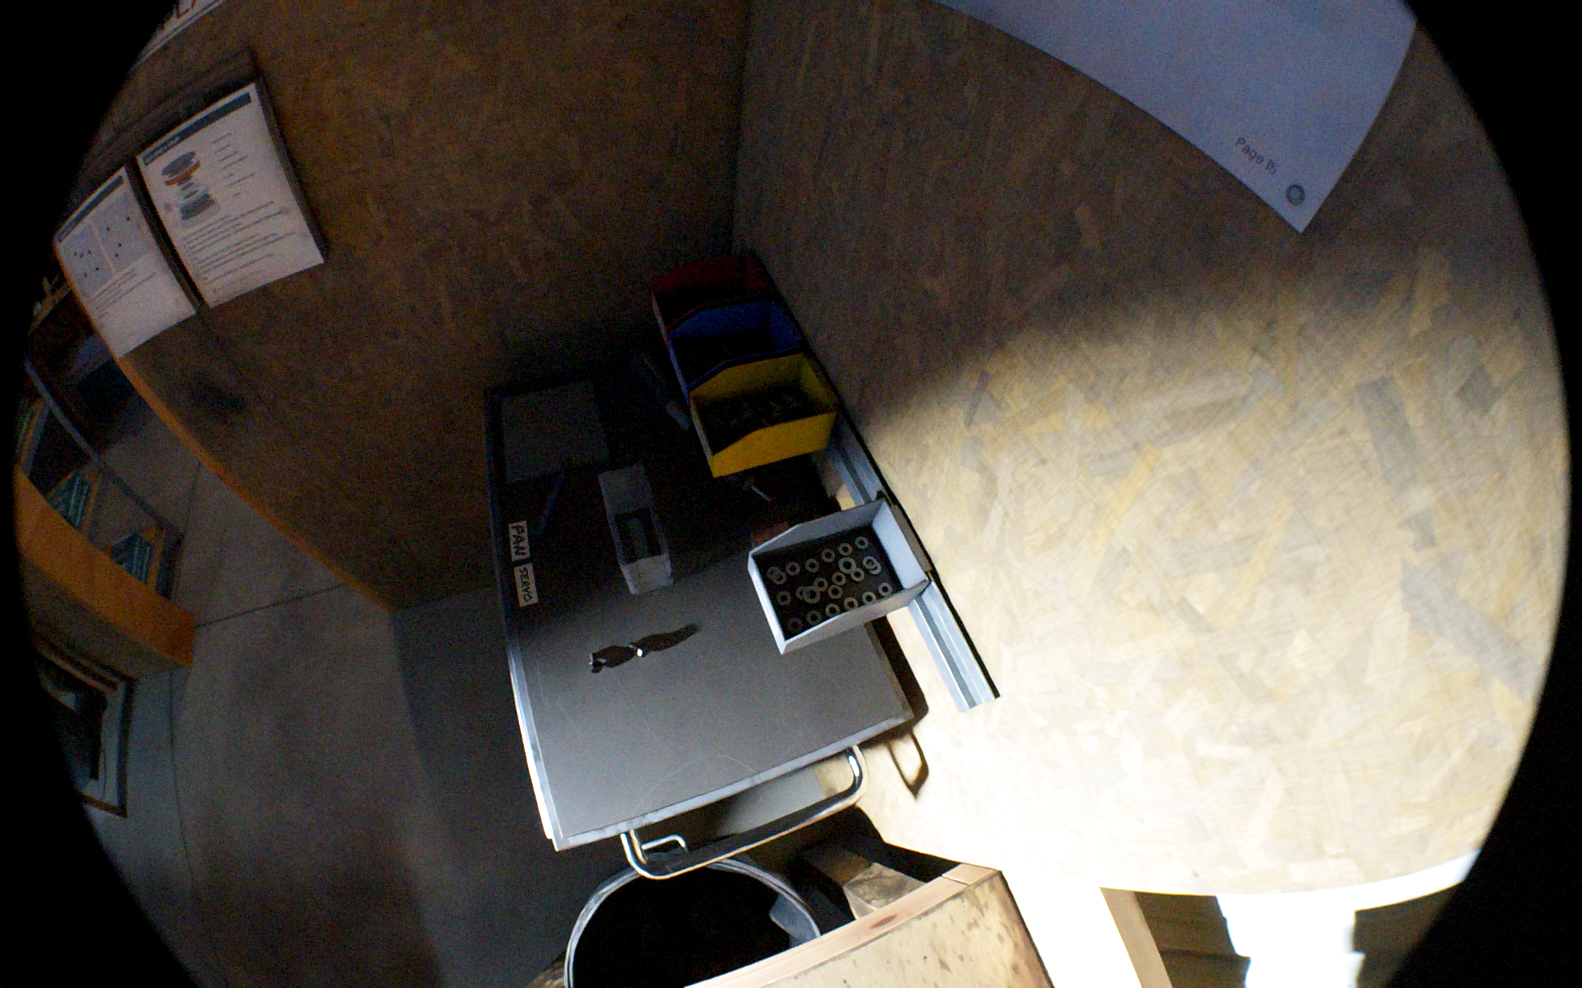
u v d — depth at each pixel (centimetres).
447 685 133.2
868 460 58.5
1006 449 37.9
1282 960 26.6
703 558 66.3
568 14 47.4
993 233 32.9
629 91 59.2
